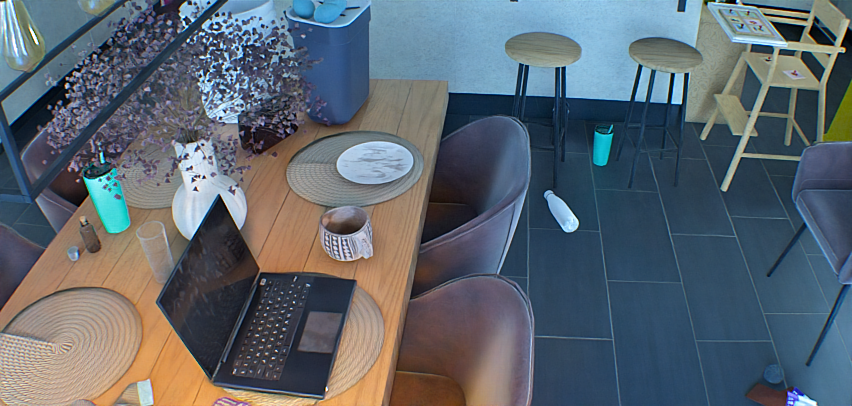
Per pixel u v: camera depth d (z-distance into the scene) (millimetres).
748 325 2300
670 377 2131
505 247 1762
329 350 1282
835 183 2193
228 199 1498
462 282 1488
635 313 2386
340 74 1910
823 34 4689
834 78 4029
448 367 1587
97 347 1294
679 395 2066
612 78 3353
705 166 3170
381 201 1706
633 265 2602
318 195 1733
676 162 2971
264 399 1200
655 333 2300
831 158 2152
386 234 1604
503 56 3356
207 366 1200
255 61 1348
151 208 1700
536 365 2207
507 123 1976
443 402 1534
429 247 1689
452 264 1711
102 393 1195
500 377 1275
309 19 1881
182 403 1189
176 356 1287
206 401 1196
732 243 2687
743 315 2343
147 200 1729
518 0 3172
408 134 1982
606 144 3108
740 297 2422
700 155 3252
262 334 1316
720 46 3250
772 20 2857
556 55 2718
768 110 3644
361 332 1342
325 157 1882
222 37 1354
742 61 2998
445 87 2227
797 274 2507
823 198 2146
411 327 1558
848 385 2021
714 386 2084
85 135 772
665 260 2618
